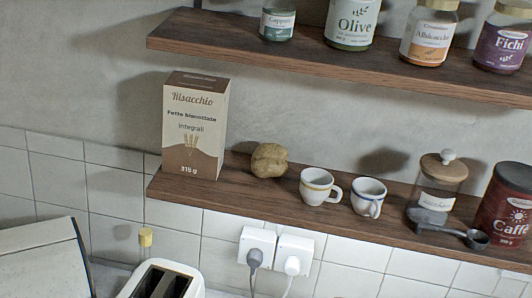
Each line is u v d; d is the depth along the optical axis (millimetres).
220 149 997
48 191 1284
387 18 920
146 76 1079
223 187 999
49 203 1304
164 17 1004
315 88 1014
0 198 1331
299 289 1274
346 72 779
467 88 754
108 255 1353
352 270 1210
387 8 912
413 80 764
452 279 1163
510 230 894
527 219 882
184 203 970
